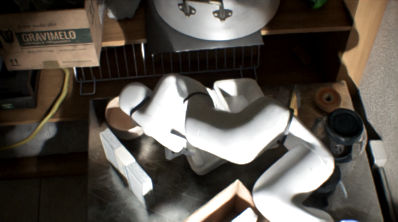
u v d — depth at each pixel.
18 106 1.911
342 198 1.484
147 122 1.131
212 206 1.314
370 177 1.519
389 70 1.584
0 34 1.411
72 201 2.257
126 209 1.479
